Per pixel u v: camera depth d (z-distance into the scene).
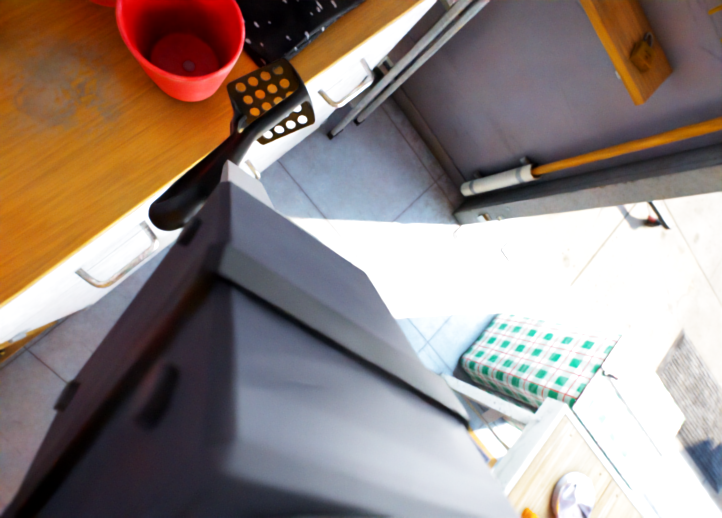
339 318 0.058
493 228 1.684
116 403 0.050
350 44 0.525
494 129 1.269
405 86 1.430
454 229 1.615
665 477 2.098
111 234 0.456
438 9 1.110
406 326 1.528
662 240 2.113
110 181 0.421
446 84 1.283
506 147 1.285
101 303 1.151
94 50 0.416
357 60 0.629
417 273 1.548
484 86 1.180
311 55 0.505
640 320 2.040
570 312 1.850
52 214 0.401
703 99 0.812
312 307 0.054
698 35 0.750
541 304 1.782
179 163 0.446
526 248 1.752
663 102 0.867
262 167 1.134
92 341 1.142
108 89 0.420
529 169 1.196
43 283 0.427
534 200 1.223
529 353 1.377
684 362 2.163
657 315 2.092
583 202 1.091
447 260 1.601
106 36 0.420
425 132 1.517
